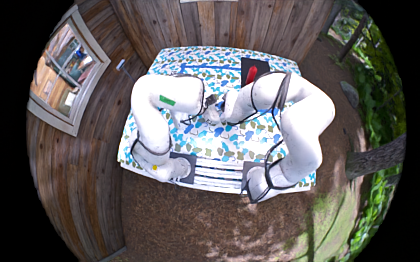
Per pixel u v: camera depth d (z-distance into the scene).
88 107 0.769
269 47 1.146
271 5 0.614
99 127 0.983
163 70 0.985
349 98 1.769
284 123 0.182
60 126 0.377
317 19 0.513
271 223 1.182
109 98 1.093
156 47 1.302
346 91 1.794
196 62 1.000
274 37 0.987
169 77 0.253
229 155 0.735
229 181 0.647
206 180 0.651
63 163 0.389
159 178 0.370
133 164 0.715
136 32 0.983
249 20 0.862
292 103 0.850
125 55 1.147
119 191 1.289
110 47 0.819
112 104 1.166
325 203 1.164
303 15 0.566
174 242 1.099
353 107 1.732
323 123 0.161
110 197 1.060
